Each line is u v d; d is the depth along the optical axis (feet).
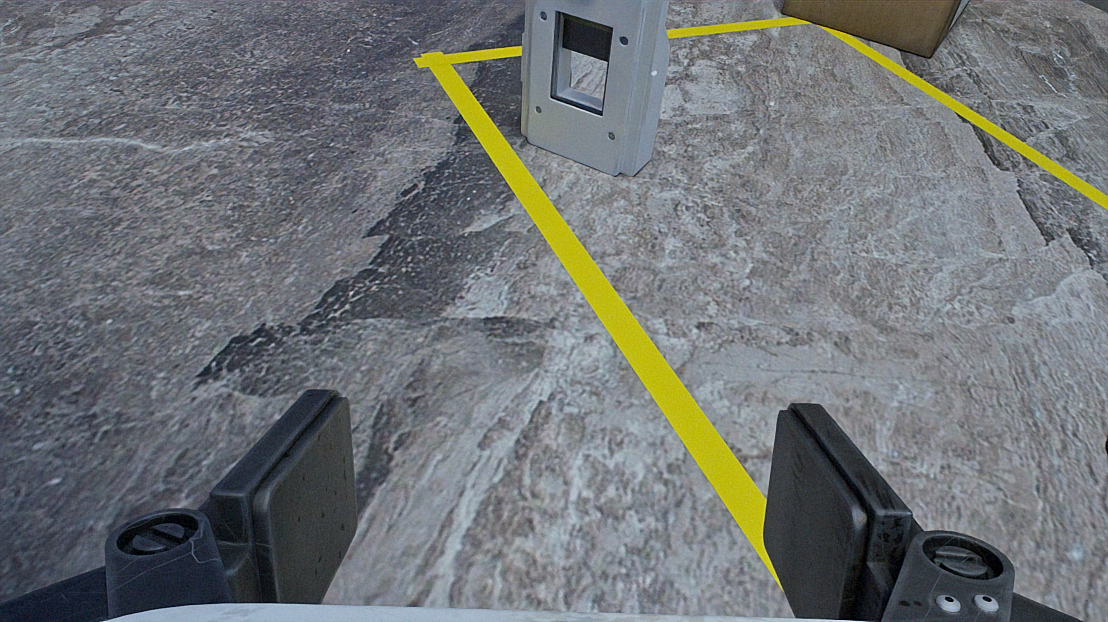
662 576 0.763
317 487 0.373
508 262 1.129
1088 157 1.554
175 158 1.276
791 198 1.329
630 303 1.080
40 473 0.793
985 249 1.258
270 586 0.320
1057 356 1.066
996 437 0.939
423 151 1.352
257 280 1.056
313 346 0.968
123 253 1.077
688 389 0.962
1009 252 1.257
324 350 0.964
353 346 0.973
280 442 0.349
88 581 0.280
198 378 0.912
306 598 0.359
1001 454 0.919
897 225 1.291
